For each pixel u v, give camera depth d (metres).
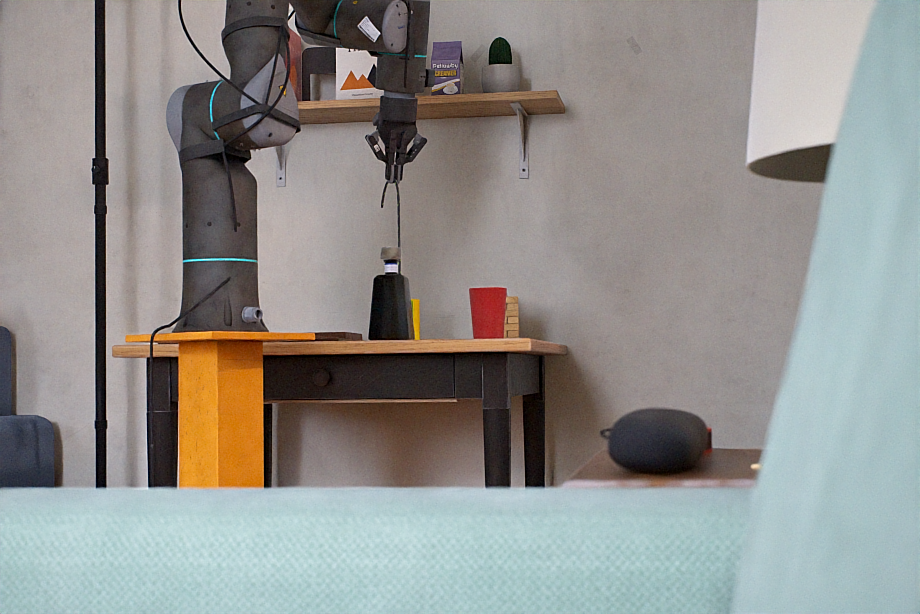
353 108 3.287
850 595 0.255
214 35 3.538
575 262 3.370
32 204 3.596
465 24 3.437
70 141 3.587
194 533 0.762
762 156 0.986
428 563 0.735
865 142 0.383
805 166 1.120
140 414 3.527
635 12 3.372
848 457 0.288
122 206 3.558
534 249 3.387
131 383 3.534
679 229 3.334
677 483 0.885
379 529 0.748
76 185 3.580
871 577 0.237
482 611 0.725
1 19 3.631
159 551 0.760
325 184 3.476
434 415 3.409
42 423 3.441
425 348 2.596
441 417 3.406
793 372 0.428
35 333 3.581
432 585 0.731
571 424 3.356
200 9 3.546
